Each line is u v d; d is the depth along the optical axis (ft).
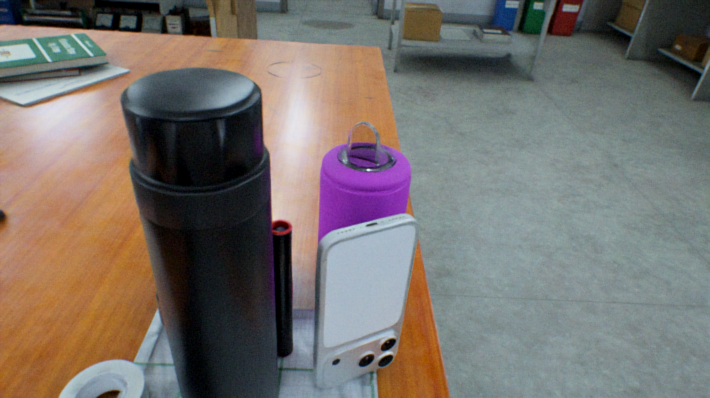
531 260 5.521
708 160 8.039
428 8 11.028
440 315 4.715
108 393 1.142
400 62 11.672
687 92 11.017
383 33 13.964
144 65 3.126
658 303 5.040
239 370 0.950
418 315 1.412
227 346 0.899
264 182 0.784
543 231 6.022
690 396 4.094
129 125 0.683
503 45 11.106
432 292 4.981
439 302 4.864
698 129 9.168
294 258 1.595
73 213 1.733
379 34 13.839
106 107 2.532
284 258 1.064
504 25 14.813
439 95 9.903
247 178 0.746
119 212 1.755
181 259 0.772
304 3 16.885
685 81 11.726
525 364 4.276
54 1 8.690
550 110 9.554
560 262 5.521
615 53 13.589
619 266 5.523
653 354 4.457
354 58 3.526
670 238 6.056
